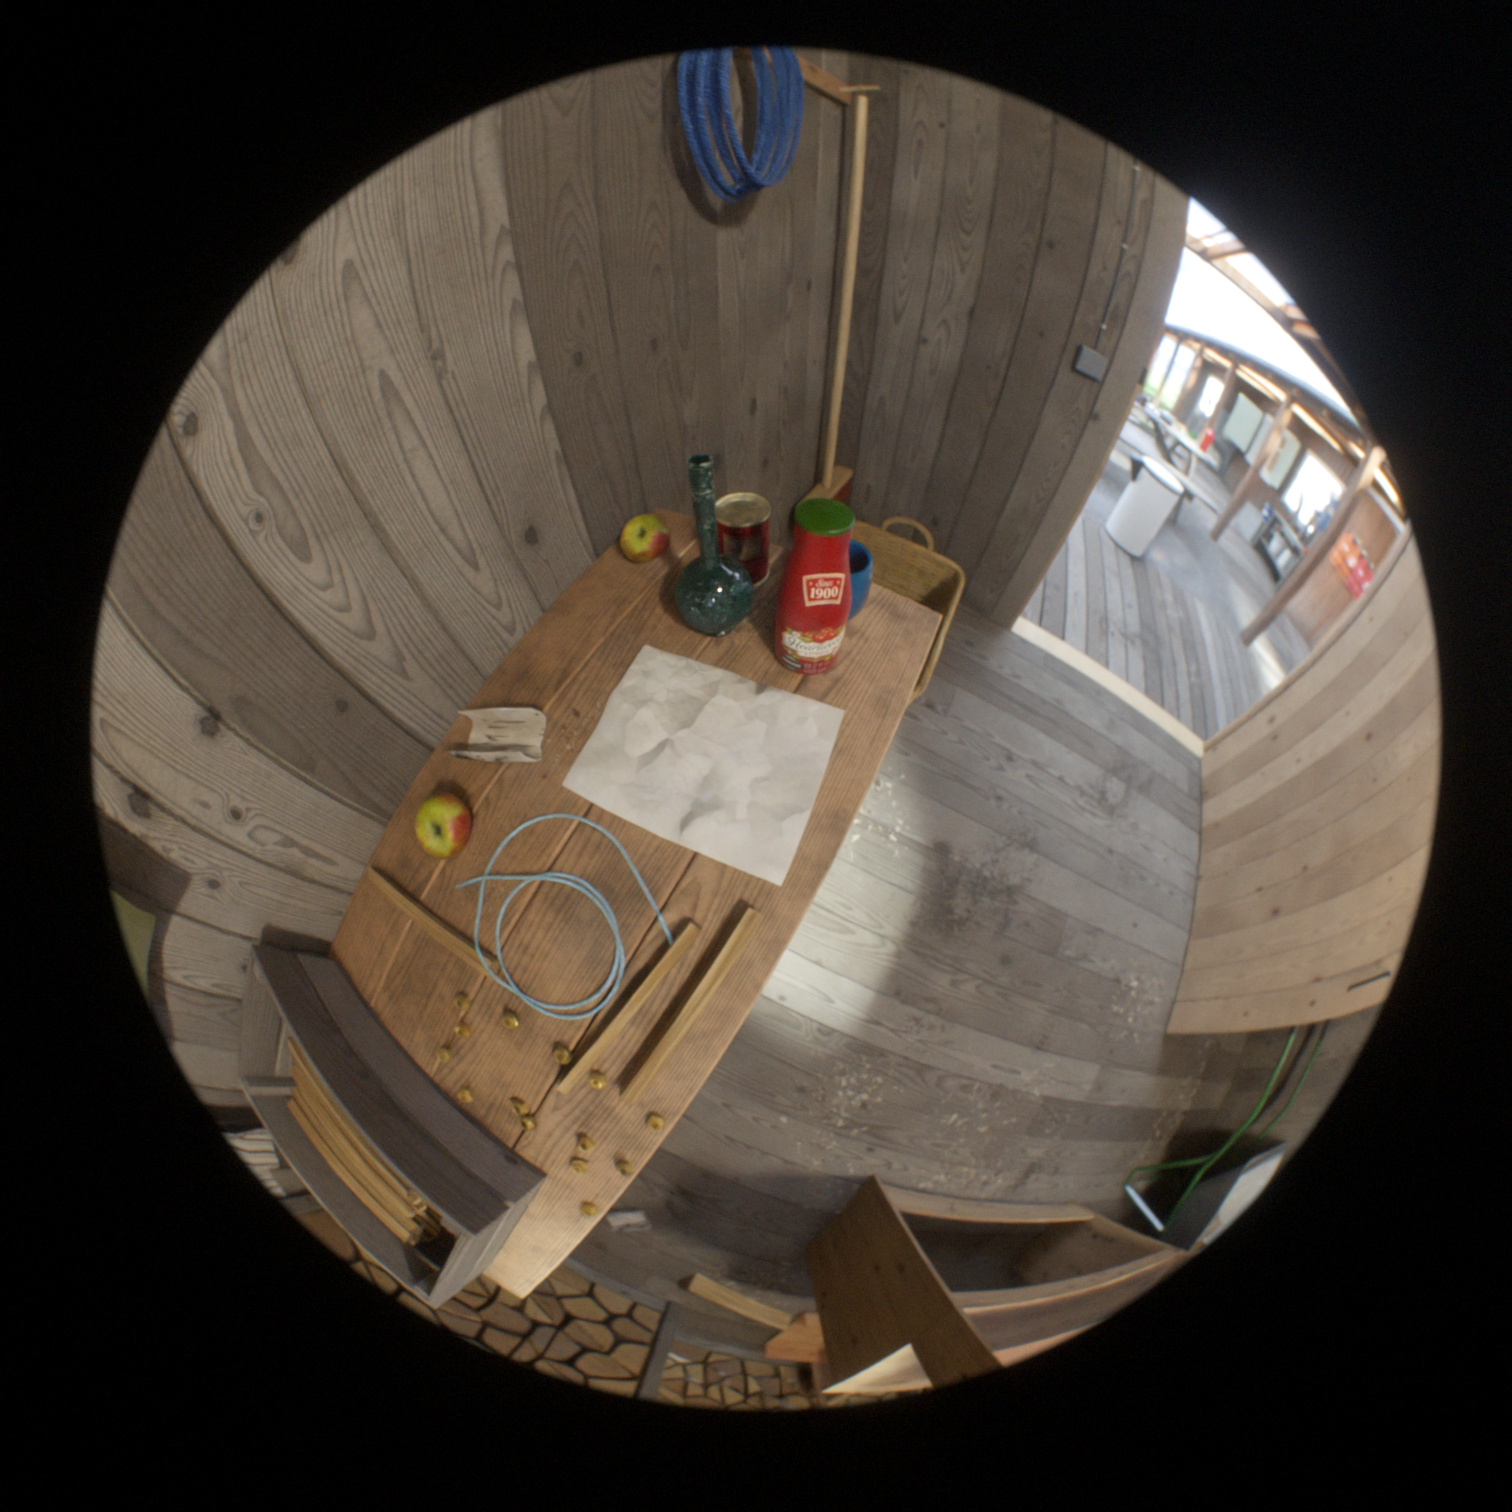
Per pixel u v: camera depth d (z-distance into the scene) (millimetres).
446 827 377
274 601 200
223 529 107
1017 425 903
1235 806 951
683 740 484
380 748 398
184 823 110
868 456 1272
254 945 179
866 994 986
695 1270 516
